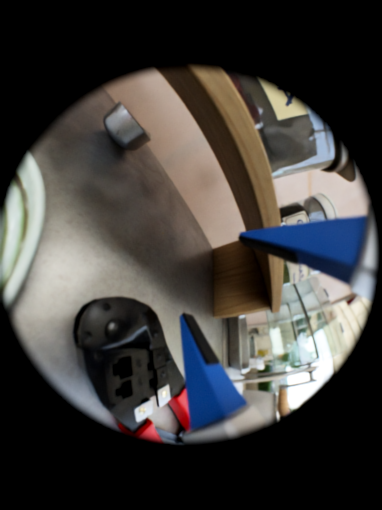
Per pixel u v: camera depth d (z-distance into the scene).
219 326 0.220
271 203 0.065
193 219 0.277
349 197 0.228
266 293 0.181
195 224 0.278
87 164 0.076
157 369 0.062
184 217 0.233
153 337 0.072
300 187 0.269
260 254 0.141
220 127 0.051
